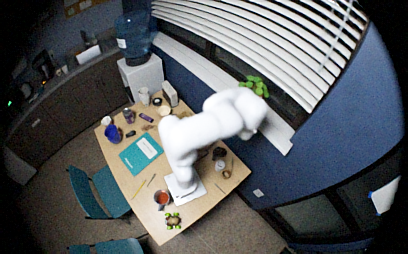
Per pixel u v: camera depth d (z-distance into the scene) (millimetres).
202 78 834
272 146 781
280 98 1903
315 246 794
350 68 275
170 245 1194
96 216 676
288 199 873
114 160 865
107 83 1509
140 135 978
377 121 247
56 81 1007
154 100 1122
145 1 904
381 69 165
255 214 1423
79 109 1416
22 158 895
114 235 1150
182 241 1231
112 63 1378
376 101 229
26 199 942
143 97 1004
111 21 1376
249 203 1421
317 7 260
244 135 504
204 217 1385
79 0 795
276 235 1287
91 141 1680
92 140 1689
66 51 1179
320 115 463
